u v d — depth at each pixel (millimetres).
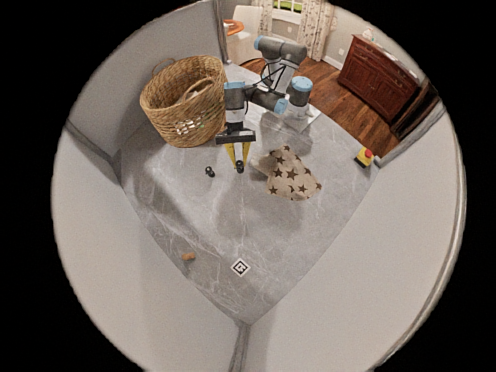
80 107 354
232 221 714
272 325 472
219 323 519
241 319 616
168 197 740
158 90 695
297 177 754
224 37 729
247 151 636
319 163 770
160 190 748
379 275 263
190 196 740
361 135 1688
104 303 188
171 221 715
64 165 275
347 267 414
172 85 750
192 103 553
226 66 947
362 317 208
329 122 825
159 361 168
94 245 293
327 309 326
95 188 472
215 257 681
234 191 743
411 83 939
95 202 422
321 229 703
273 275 663
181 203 733
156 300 372
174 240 696
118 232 462
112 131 687
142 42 397
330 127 818
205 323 457
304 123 809
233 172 762
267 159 772
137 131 837
